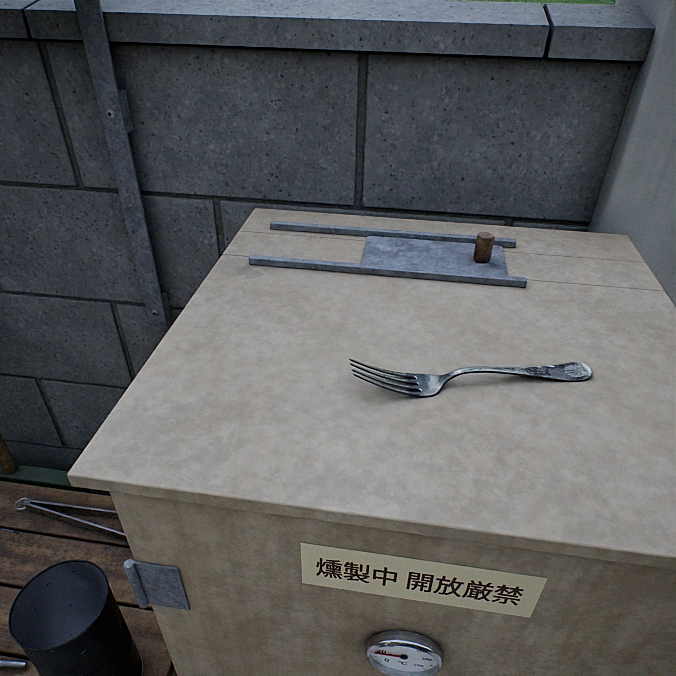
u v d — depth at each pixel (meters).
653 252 0.656
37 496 0.943
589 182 0.657
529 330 0.466
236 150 0.701
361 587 0.379
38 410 1.070
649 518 0.313
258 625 0.437
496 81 0.609
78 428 1.086
